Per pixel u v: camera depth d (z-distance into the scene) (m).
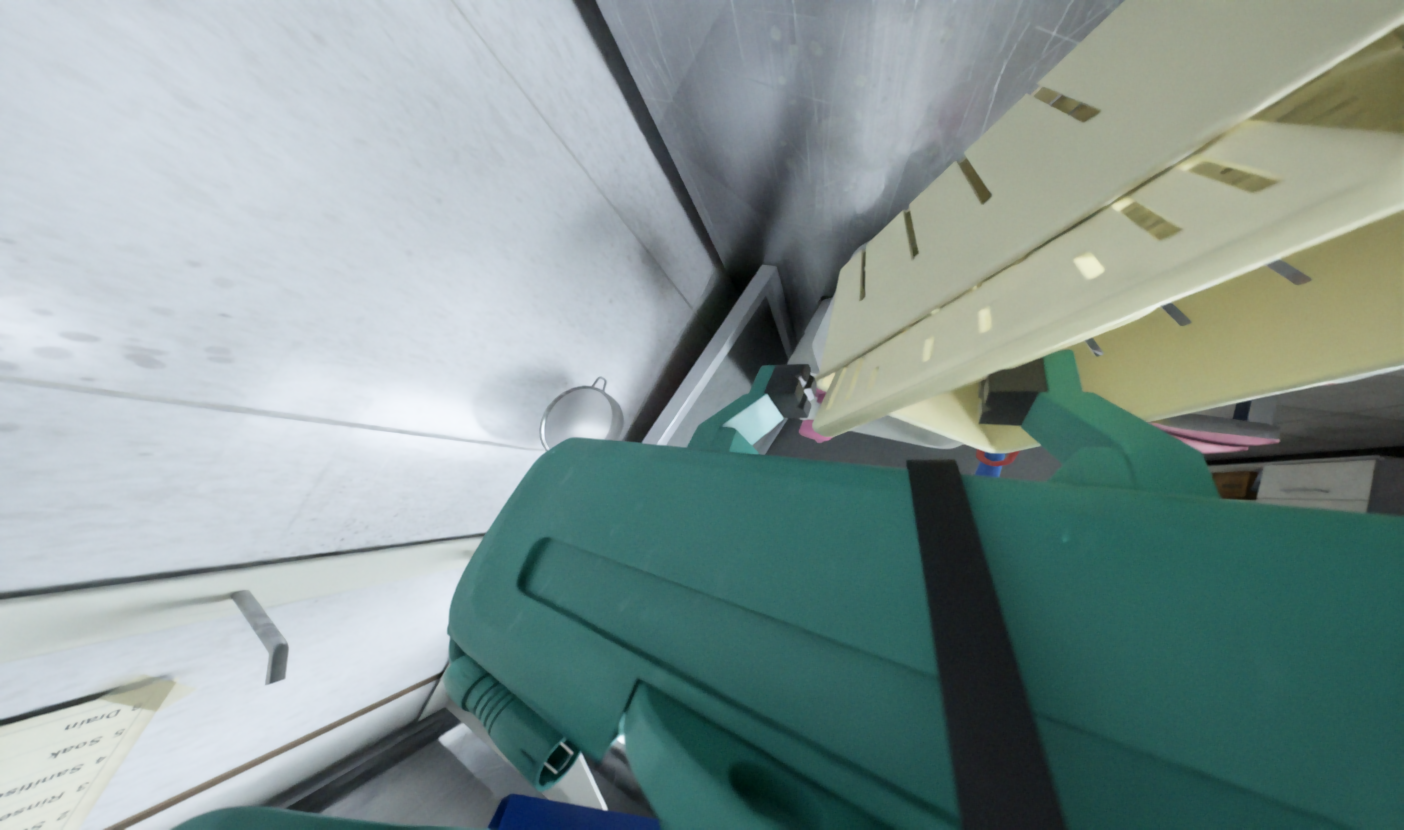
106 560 0.141
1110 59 0.075
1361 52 0.082
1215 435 0.531
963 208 0.095
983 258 0.077
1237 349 0.096
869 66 0.199
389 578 0.233
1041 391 0.071
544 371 0.292
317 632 0.216
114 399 0.130
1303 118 0.092
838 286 0.149
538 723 0.073
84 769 0.153
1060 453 0.075
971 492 0.057
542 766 0.066
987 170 0.094
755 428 0.111
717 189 0.321
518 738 0.070
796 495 0.069
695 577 0.066
